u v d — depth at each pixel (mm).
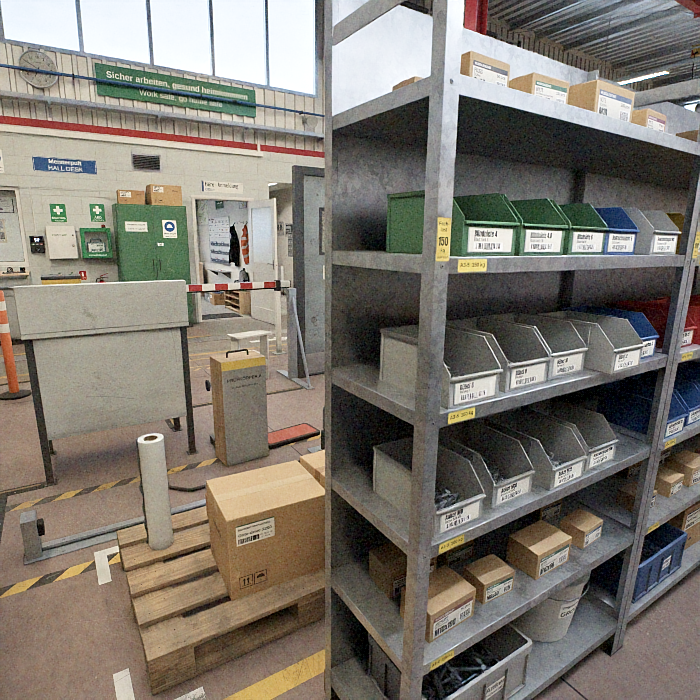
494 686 1312
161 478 1927
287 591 1771
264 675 1580
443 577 1229
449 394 928
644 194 1860
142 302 2814
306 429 3564
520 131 1034
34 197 6482
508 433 1302
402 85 1012
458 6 737
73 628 1751
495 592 1263
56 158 6520
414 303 1334
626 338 1291
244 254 8817
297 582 1819
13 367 4211
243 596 1736
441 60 752
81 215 6832
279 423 3752
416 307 1342
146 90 6919
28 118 6252
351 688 1401
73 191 6715
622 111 1096
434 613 1110
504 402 1017
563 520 1521
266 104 7925
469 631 1162
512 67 1346
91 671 1577
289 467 2023
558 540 1386
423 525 955
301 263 4684
